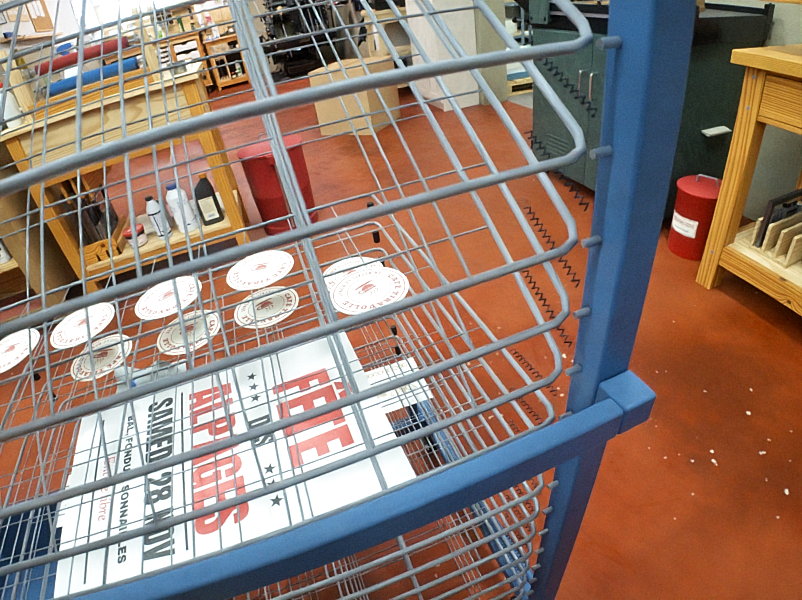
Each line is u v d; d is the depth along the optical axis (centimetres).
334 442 55.9
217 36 679.9
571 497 40.8
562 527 44.8
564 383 125.7
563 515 43.4
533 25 206.0
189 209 193.1
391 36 452.4
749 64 105.3
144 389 20.2
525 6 214.0
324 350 70.3
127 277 213.4
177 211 189.8
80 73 15.9
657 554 84.3
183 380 20.7
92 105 150.9
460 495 26.4
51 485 115.8
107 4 608.8
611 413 28.5
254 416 60.9
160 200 24.4
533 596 62.8
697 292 148.7
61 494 21.8
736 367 119.8
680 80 19.4
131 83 153.4
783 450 96.5
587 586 82.0
